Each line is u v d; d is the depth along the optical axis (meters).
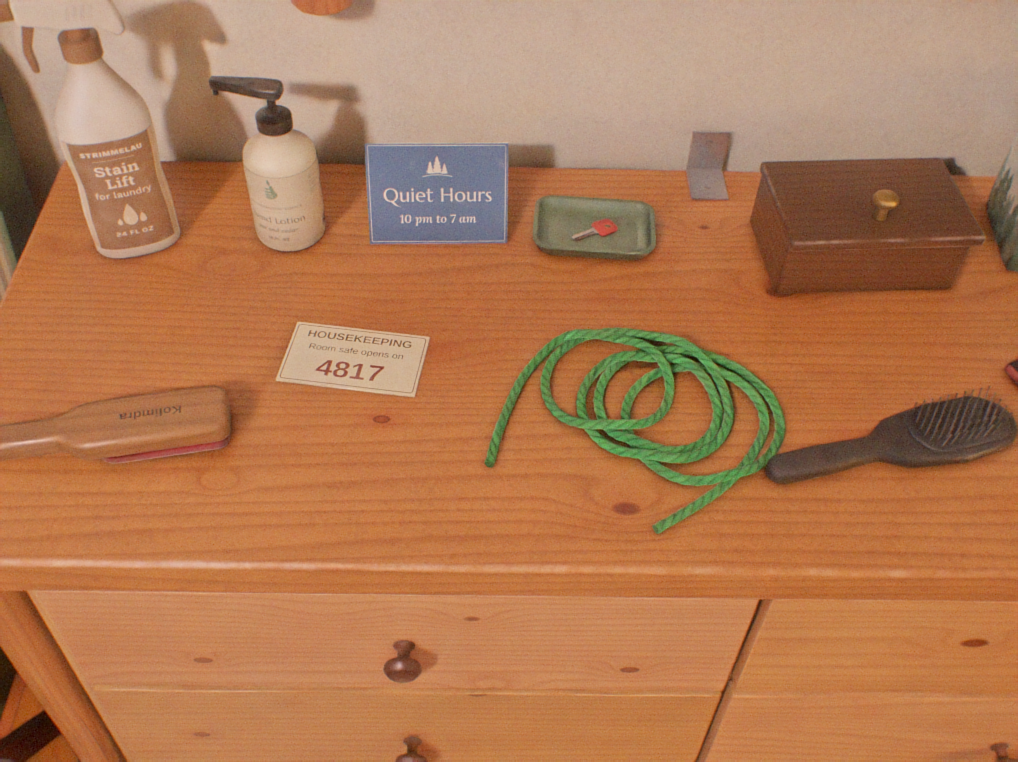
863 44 1.099
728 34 1.091
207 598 0.907
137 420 0.893
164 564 0.842
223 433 0.900
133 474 0.897
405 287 1.056
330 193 1.151
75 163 0.984
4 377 0.966
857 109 1.158
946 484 0.910
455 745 1.135
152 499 0.881
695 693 1.049
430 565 0.846
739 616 0.930
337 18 1.077
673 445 0.931
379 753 1.151
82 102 0.946
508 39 1.095
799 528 0.877
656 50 1.104
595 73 1.124
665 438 0.936
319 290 1.051
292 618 0.933
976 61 1.114
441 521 0.873
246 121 1.169
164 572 0.847
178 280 1.056
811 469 0.897
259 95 0.975
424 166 1.060
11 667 1.152
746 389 0.967
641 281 1.070
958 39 1.095
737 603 0.914
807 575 0.852
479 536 0.864
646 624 0.941
